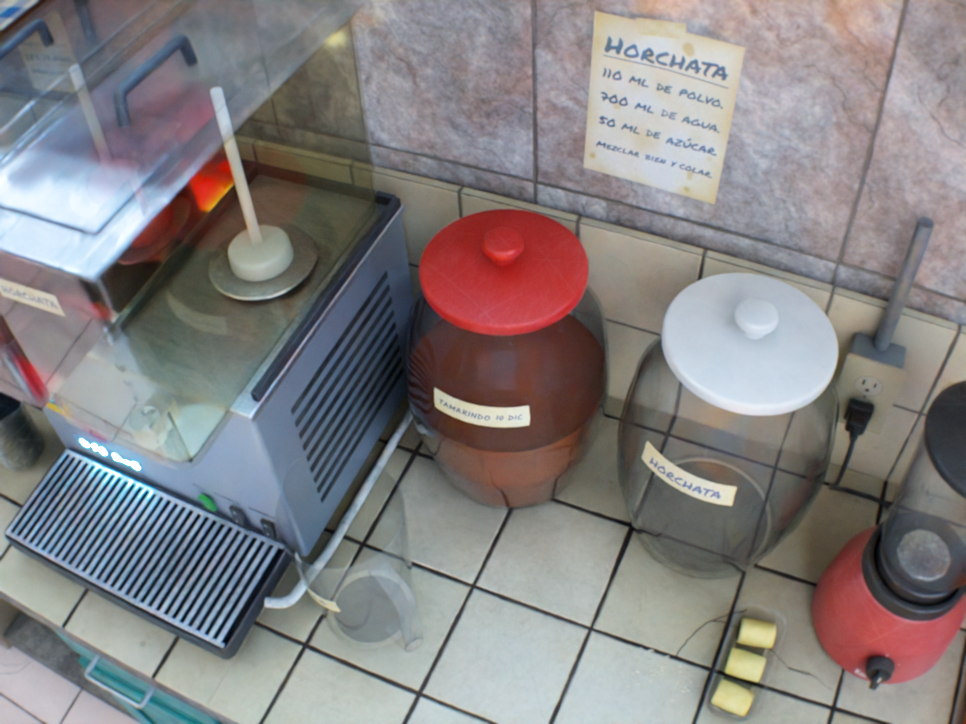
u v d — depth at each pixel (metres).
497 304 0.950
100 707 1.935
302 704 1.039
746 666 1.010
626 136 0.982
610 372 1.265
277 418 0.967
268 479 1.008
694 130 0.939
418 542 1.171
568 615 1.099
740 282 0.957
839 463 1.205
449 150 1.110
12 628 1.995
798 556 1.131
